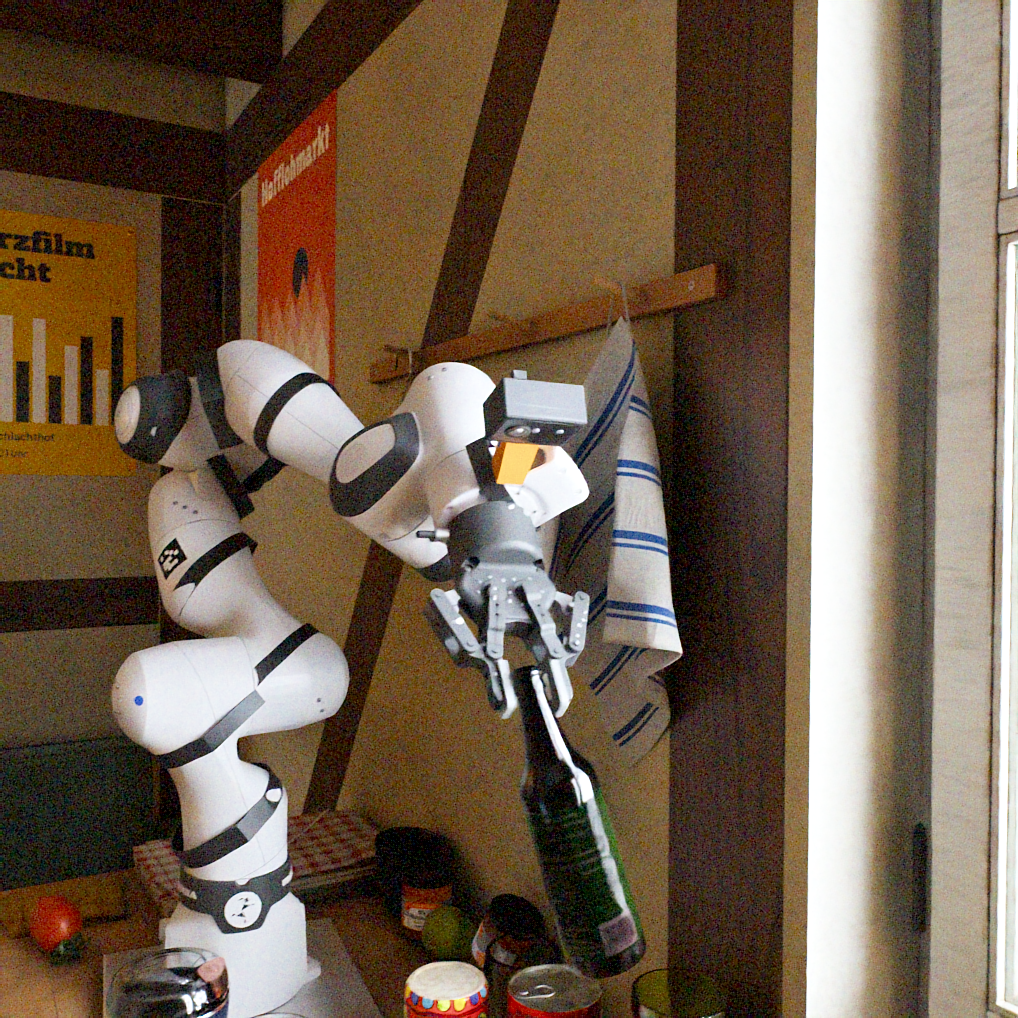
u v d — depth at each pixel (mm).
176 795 2368
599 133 1022
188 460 1139
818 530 773
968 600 755
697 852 886
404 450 835
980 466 747
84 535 2256
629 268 977
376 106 1554
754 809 823
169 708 969
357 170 1627
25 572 2195
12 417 2176
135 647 2316
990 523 740
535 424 706
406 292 1453
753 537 824
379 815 1545
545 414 702
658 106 937
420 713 1410
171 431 1099
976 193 749
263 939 1023
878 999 817
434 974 937
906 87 817
